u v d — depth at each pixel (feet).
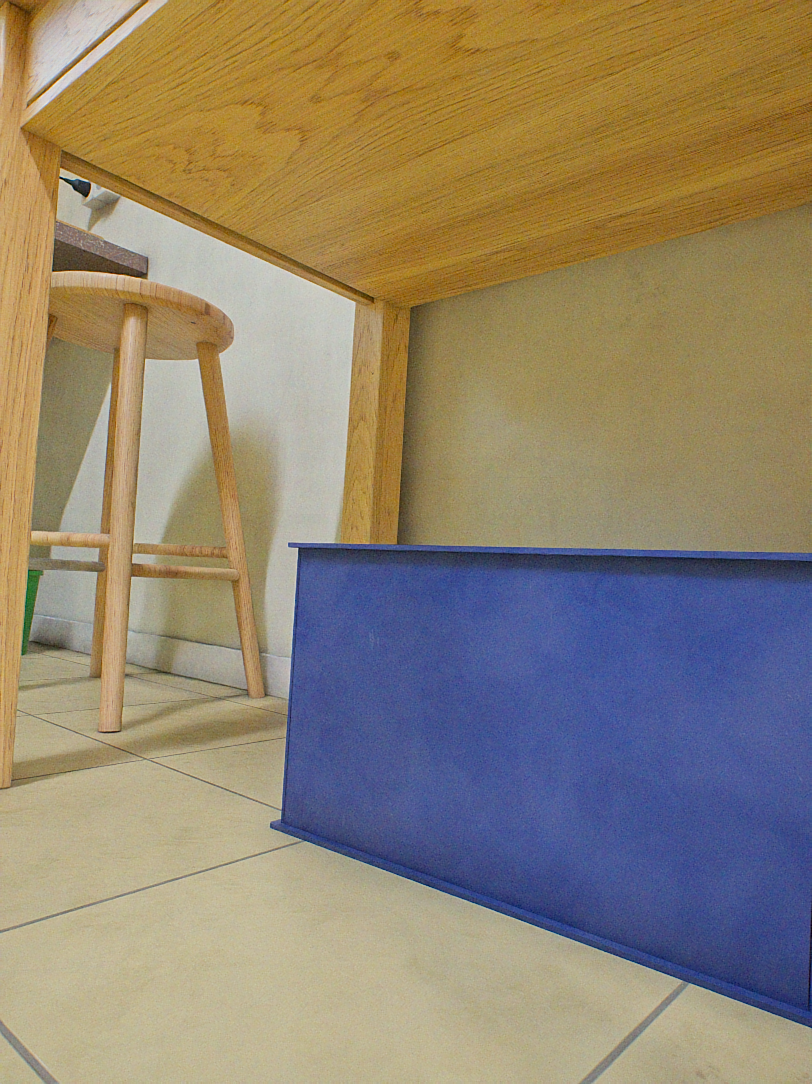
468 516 3.455
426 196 2.522
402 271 3.145
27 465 2.288
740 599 1.367
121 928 1.434
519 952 1.430
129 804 2.178
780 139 2.099
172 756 2.758
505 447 3.347
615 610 1.511
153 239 5.527
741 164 2.231
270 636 4.325
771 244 2.663
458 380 3.550
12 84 2.238
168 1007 1.185
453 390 3.566
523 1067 1.088
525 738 1.615
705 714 1.390
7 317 2.238
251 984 1.265
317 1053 1.093
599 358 3.074
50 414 6.474
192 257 5.159
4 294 2.230
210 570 3.851
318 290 4.263
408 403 3.749
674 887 1.403
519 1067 1.088
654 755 1.443
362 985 1.282
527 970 1.365
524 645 1.632
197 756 2.780
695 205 2.479
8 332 2.241
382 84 1.964
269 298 4.557
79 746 2.827
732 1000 1.303
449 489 3.539
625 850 1.465
